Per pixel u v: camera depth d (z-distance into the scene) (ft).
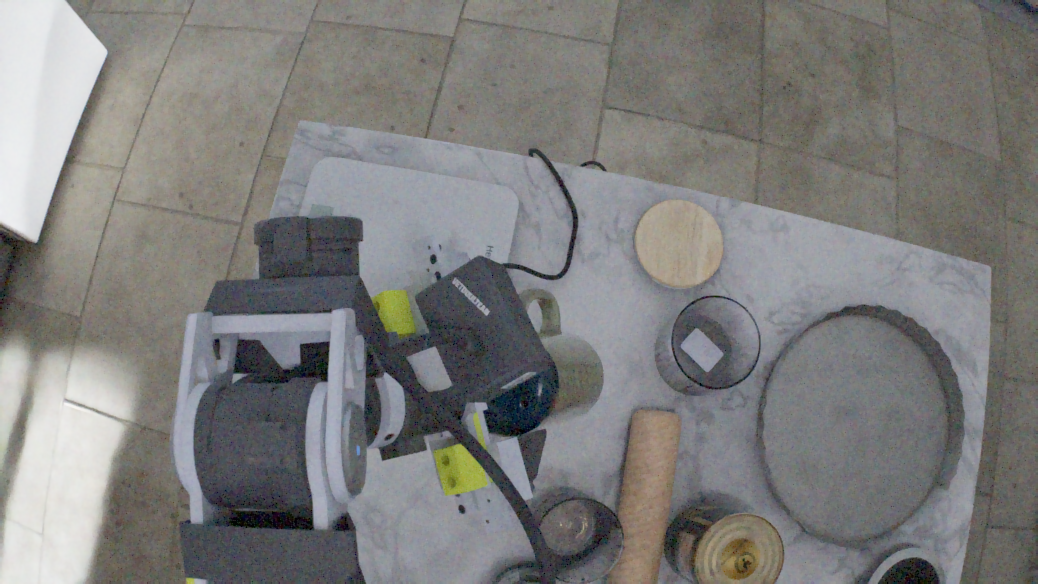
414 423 1.338
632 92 5.812
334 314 0.992
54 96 5.019
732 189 5.650
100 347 5.205
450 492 1.397
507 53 5.863
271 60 5.806
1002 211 5.725
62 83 5.085
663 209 2.344
